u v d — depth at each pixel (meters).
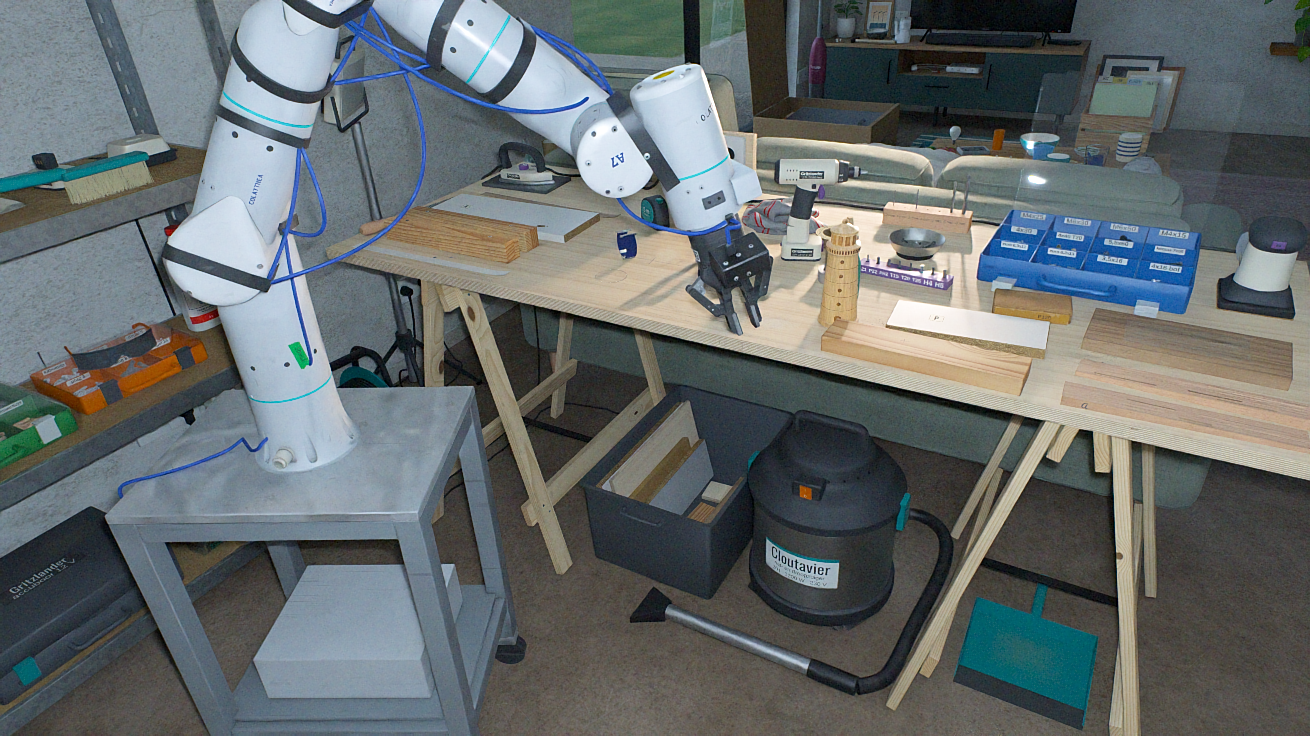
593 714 1.694
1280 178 4.237
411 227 1.792
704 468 2.295
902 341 1.286
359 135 2.189
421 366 2.980
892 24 5.648
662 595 1.927
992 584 1.952
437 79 2.771
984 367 1.208
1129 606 1.297
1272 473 2.260
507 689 1.756
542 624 1.906
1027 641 1.802
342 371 2.684
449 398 1.455
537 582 2.022
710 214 1.077
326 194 2.486
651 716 1.683
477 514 1.591
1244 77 4.855
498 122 3.075
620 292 1.555
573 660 1.813
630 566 2.028
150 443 2.182
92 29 1.867
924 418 2.139
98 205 1.562
